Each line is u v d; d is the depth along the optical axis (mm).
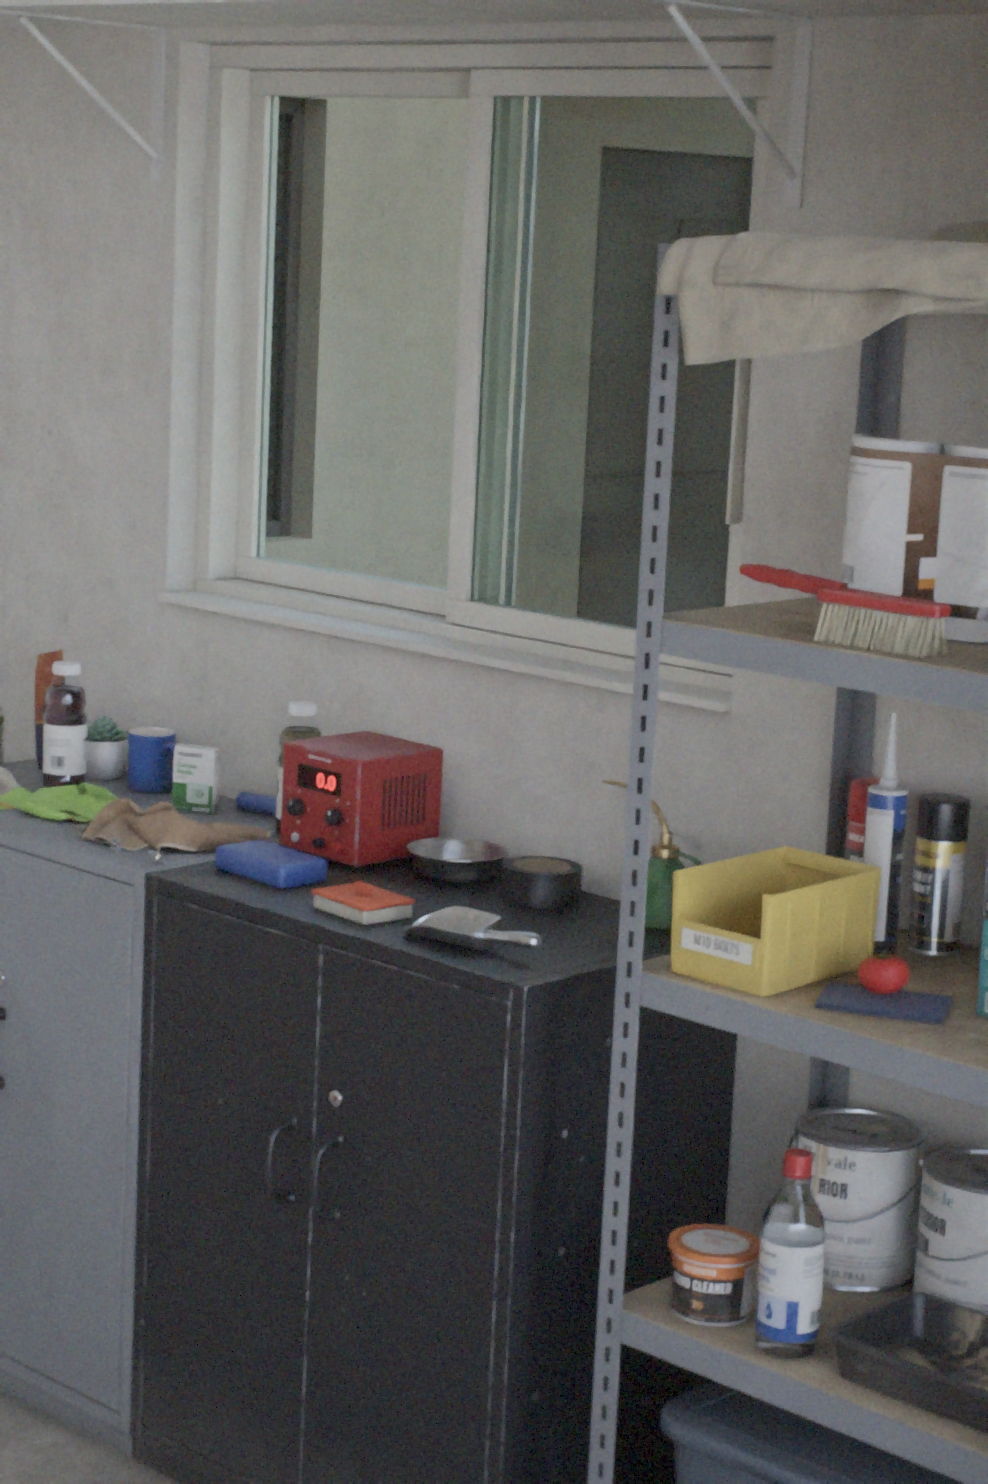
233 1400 4019
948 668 3048
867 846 3484
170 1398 4119
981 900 3590
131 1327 4168
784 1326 3337
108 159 4637
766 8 3515
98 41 4624
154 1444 4156
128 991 4094
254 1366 3980
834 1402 3257
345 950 3769
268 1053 3892
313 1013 3819
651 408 3293
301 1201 3875
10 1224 4354
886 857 3472
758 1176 3892
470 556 4263
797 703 3762
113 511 4721
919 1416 3208
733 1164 3921
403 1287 3749
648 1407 3870
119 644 4745
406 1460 3778
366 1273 3797
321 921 3812
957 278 2948
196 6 3976
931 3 3330
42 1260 4305
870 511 3275
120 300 4652
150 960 4052
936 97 3518
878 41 3570
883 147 3580
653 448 3297
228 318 4605
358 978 3750
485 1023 3592
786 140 3683
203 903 3957
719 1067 3867
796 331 3086
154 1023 4060
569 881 3955
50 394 4806
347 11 3922
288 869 3973
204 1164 4013
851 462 3302
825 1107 3790
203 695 4608
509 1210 3596
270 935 3865
